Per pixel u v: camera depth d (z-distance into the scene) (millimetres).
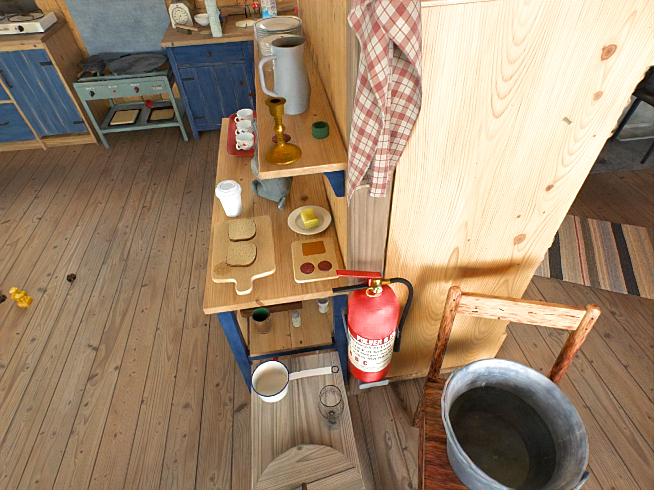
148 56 3295
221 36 2932
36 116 3217
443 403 973
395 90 747
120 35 3325
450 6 681
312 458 1120
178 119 3316
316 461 1114
